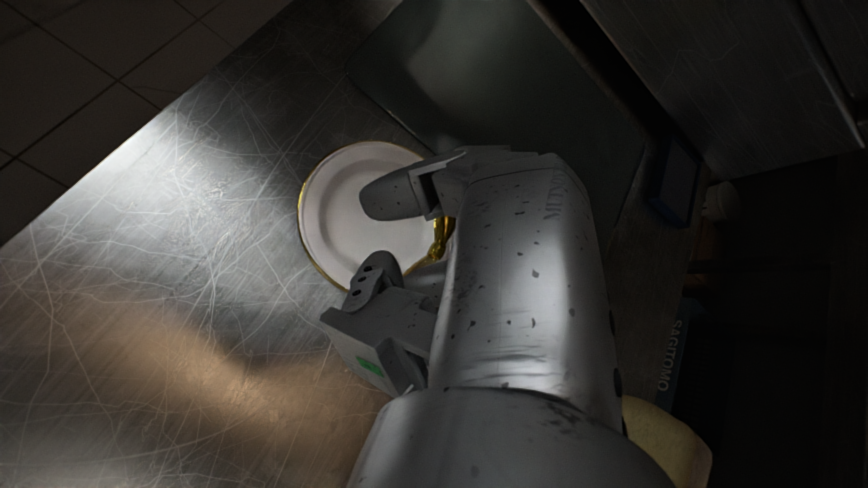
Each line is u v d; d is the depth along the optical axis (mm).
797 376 1347
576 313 64
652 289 442
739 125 439
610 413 60
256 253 234
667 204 462
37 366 180
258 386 225
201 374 212
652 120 493
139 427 195
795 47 350
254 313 229
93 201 198
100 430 188
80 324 189
